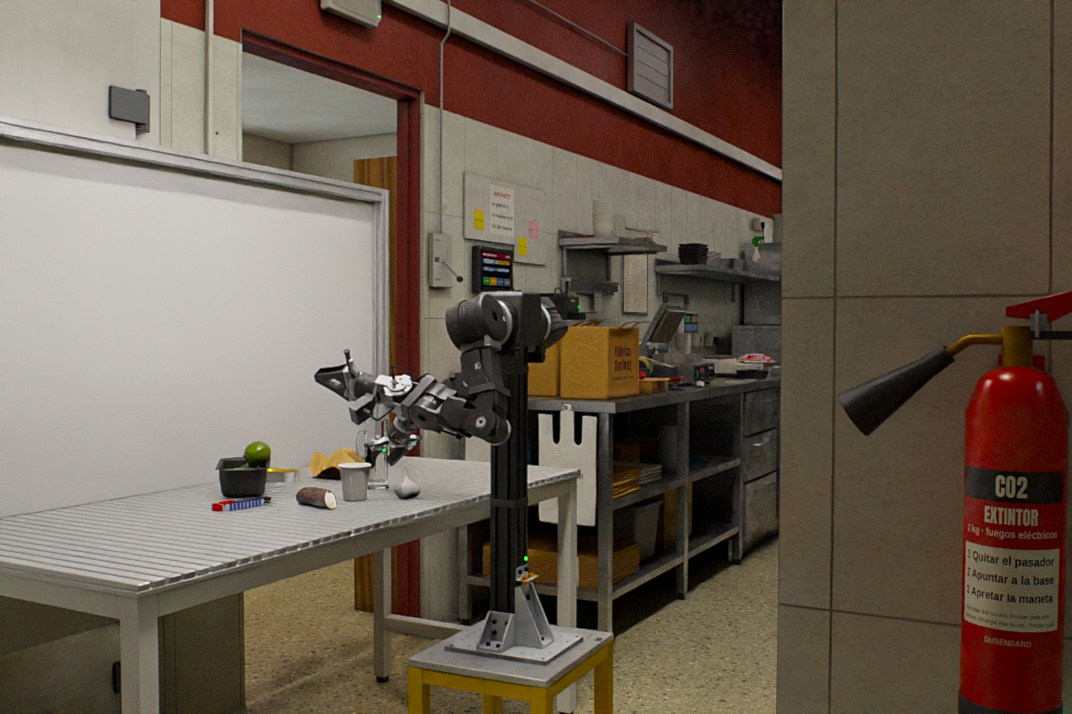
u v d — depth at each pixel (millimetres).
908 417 1297
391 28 3761
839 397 1242
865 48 1312
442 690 3385
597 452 4819
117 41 2609
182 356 2734
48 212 2372
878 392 1214
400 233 3984
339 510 2416
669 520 4687
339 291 3300
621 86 5536
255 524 2231
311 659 3695
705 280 6706
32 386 2343
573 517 3130
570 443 3831
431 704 3256
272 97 7462
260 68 6625
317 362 3211
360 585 4339
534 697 2074
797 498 1365
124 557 1898
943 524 1280
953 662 1277
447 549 4123
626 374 4056
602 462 3823
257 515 2337
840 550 1340
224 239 2860
